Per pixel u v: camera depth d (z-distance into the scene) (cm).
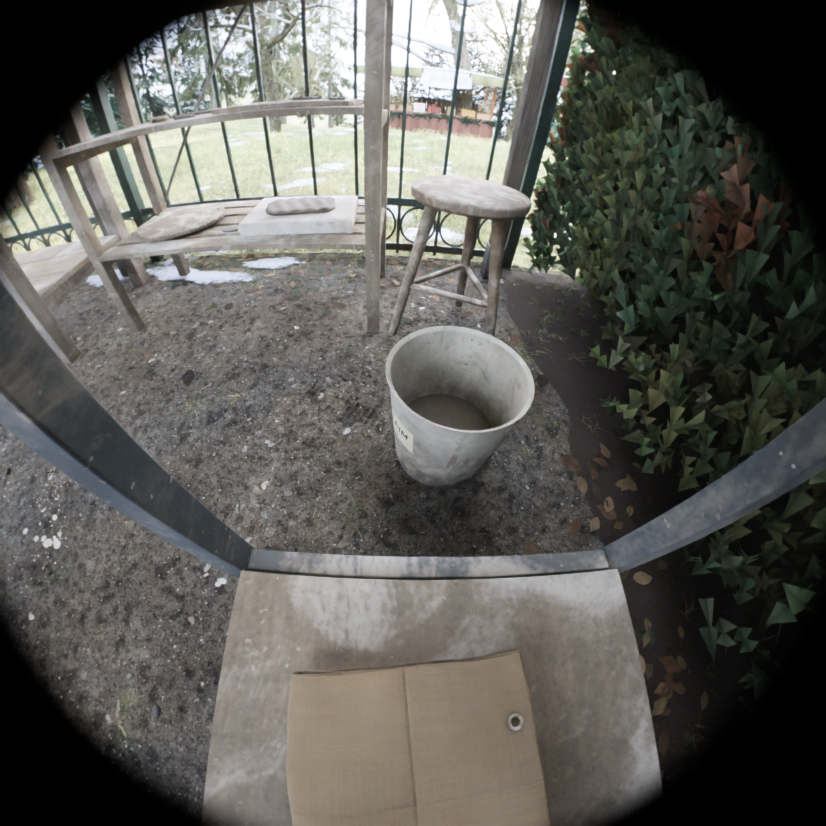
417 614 36.6
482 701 27.7
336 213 84.8
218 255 137.1
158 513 23.0
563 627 35.9
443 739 25.3
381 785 22.2
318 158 281.5
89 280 122.5
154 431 73.7
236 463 70.3
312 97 66.0
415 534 63.4
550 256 118.3
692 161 47.0
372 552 60.5
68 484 61.6
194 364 89.7
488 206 62.3
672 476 75.4
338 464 72.3
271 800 22.5
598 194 77.7
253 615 34.7
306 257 136.4
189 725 38.3
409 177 245.6
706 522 27.5
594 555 43.8
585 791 23.8
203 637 47.6
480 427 72.5
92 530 56.1
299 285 120.7
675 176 52.5
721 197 41.5
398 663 32.9
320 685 28.1
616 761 25.5
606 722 28.5
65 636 42.2
